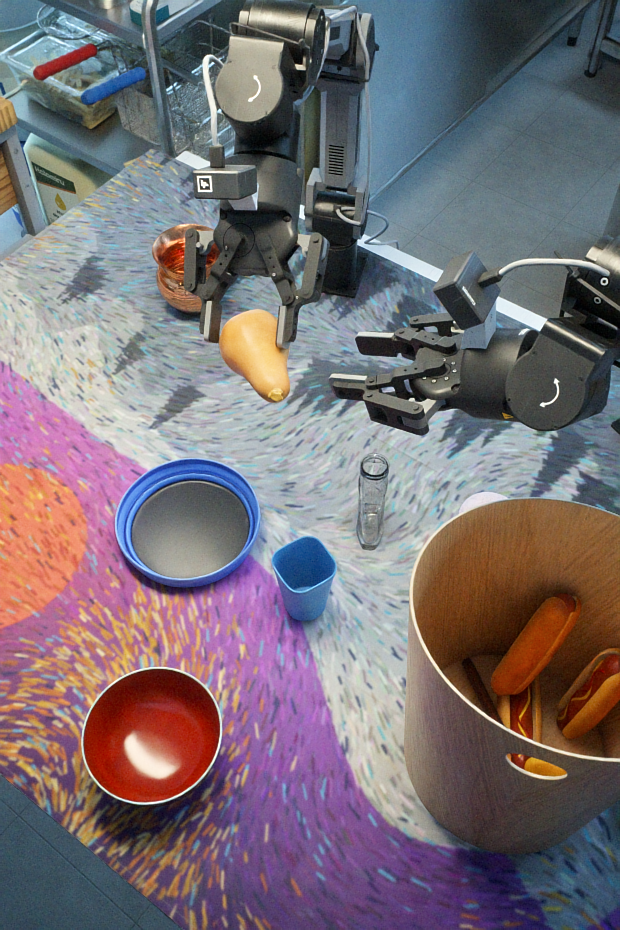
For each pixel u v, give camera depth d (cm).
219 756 101.0
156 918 161.7
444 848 95.3
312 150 219.1
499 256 259.3
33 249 148.8
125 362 134.5
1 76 224.6
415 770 93.5
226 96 77.7
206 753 98.9
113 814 97.5
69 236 150.6
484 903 92.2
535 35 284.7
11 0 234.9
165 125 172.3
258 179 82.6
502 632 102.1
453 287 68.4
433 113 249.3
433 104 246.6
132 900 163.4
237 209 83.4
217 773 99.9
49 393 131.2
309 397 130.4
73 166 209.3
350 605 111.5
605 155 285.4
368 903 92.3
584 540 86.5
